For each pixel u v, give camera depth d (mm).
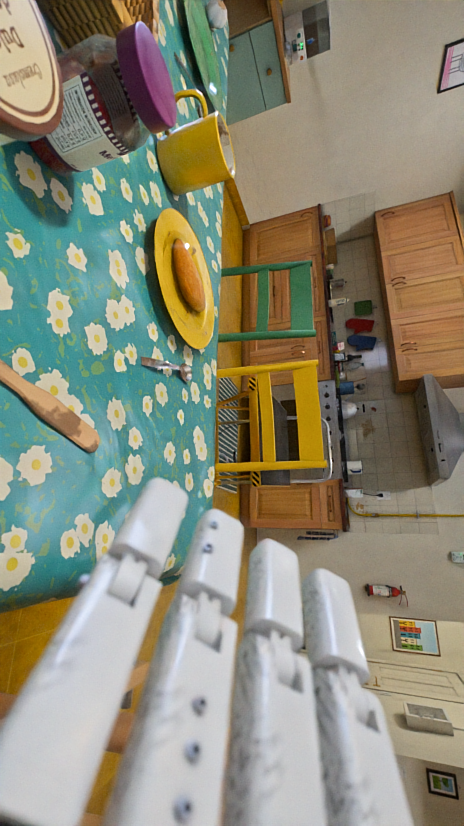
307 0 2340
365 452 3466
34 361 272
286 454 2003
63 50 333
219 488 2716
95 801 1272
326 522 2829
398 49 2567
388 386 3580
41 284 285
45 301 287
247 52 2225
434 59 2615
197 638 74
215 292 674
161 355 464
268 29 2119
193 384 553
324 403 3144
